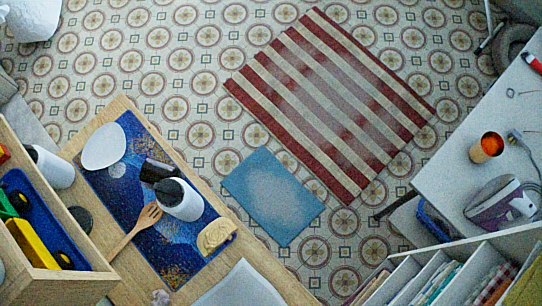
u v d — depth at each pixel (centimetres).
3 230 47.9
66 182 123.7
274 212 203.2
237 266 118.0
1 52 233.1
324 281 194.1
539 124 129.0
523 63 135.2
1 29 237.9
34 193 76.7
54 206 76.8
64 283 54.3
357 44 226.1
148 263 120.1
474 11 232.4
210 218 123.3
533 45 137.1
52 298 54.7
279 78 221.9
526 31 215.5
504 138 127.9
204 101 219.9
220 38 229.9
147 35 231.9
